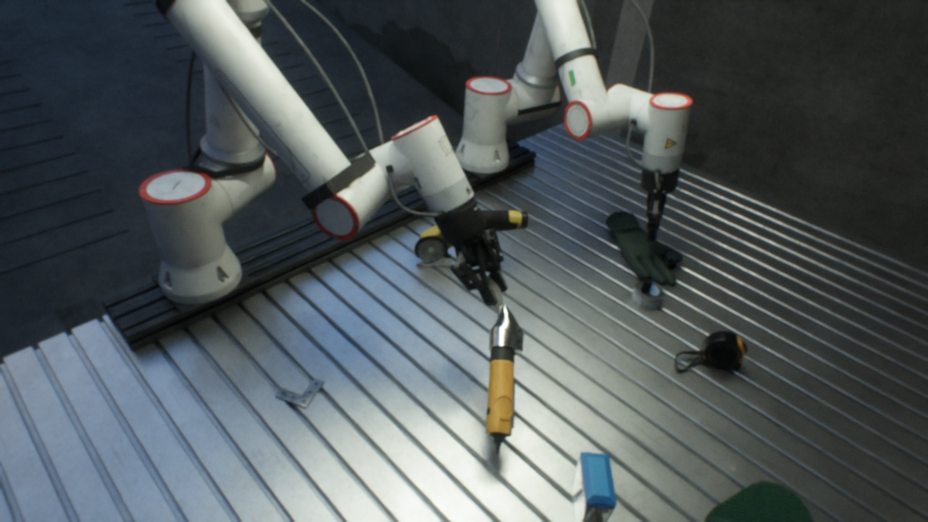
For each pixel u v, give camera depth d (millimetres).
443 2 3526
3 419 919
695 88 2586
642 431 967
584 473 779
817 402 1048
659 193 1211
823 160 2318
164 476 857
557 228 1431
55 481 855
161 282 1086
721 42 2429
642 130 1172
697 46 2508
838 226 2373
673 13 2529
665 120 1116
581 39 1148
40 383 978
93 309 2300
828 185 2340
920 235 2175
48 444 889
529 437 946
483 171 1533
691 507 864
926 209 2130
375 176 895
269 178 1166
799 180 2414
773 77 2334
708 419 994
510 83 1488
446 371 1047
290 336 1094
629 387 1041
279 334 1097
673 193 1599
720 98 2522
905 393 1066
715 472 913
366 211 862
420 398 996
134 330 1030
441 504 846
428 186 889
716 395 1037
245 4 882
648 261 1309
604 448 939
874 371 1113
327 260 1276
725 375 1077
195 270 1057
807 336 1182
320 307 1161
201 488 846
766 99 2386
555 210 1497
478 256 934
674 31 2556
